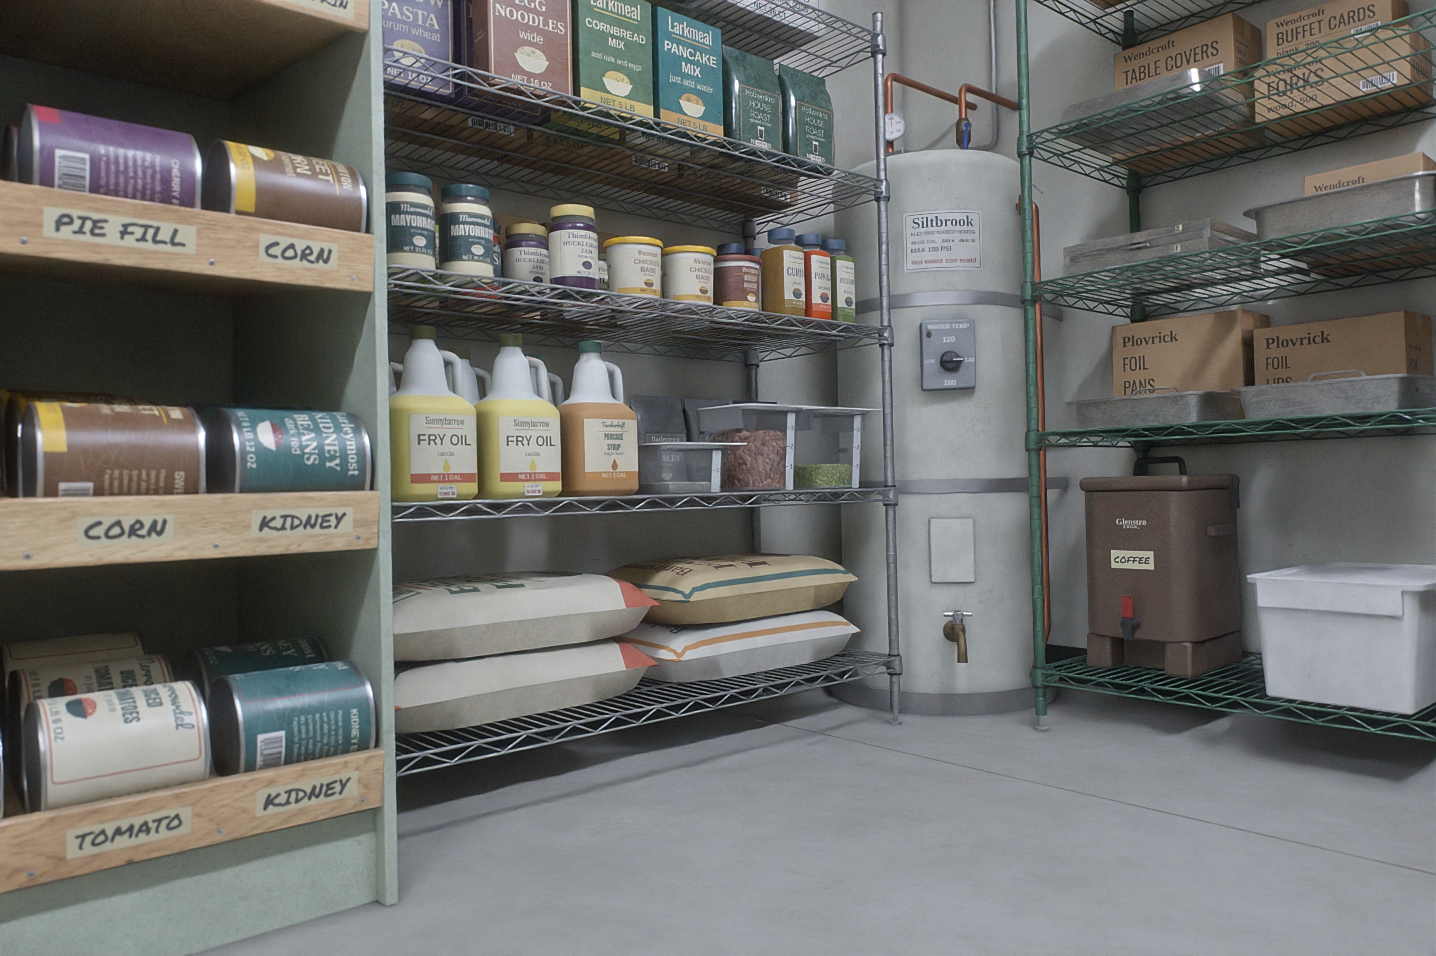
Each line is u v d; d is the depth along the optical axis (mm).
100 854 1208
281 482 1360
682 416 2459
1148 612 2238
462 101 1884
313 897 1395
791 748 2234
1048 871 1502
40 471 1181
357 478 1426
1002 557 2581
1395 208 1855
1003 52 3032
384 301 1452
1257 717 2417
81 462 1208
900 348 2597
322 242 1393
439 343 2241
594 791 1951
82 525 1202
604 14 1956
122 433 1246
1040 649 2336
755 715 2560
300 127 1665
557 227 1910
